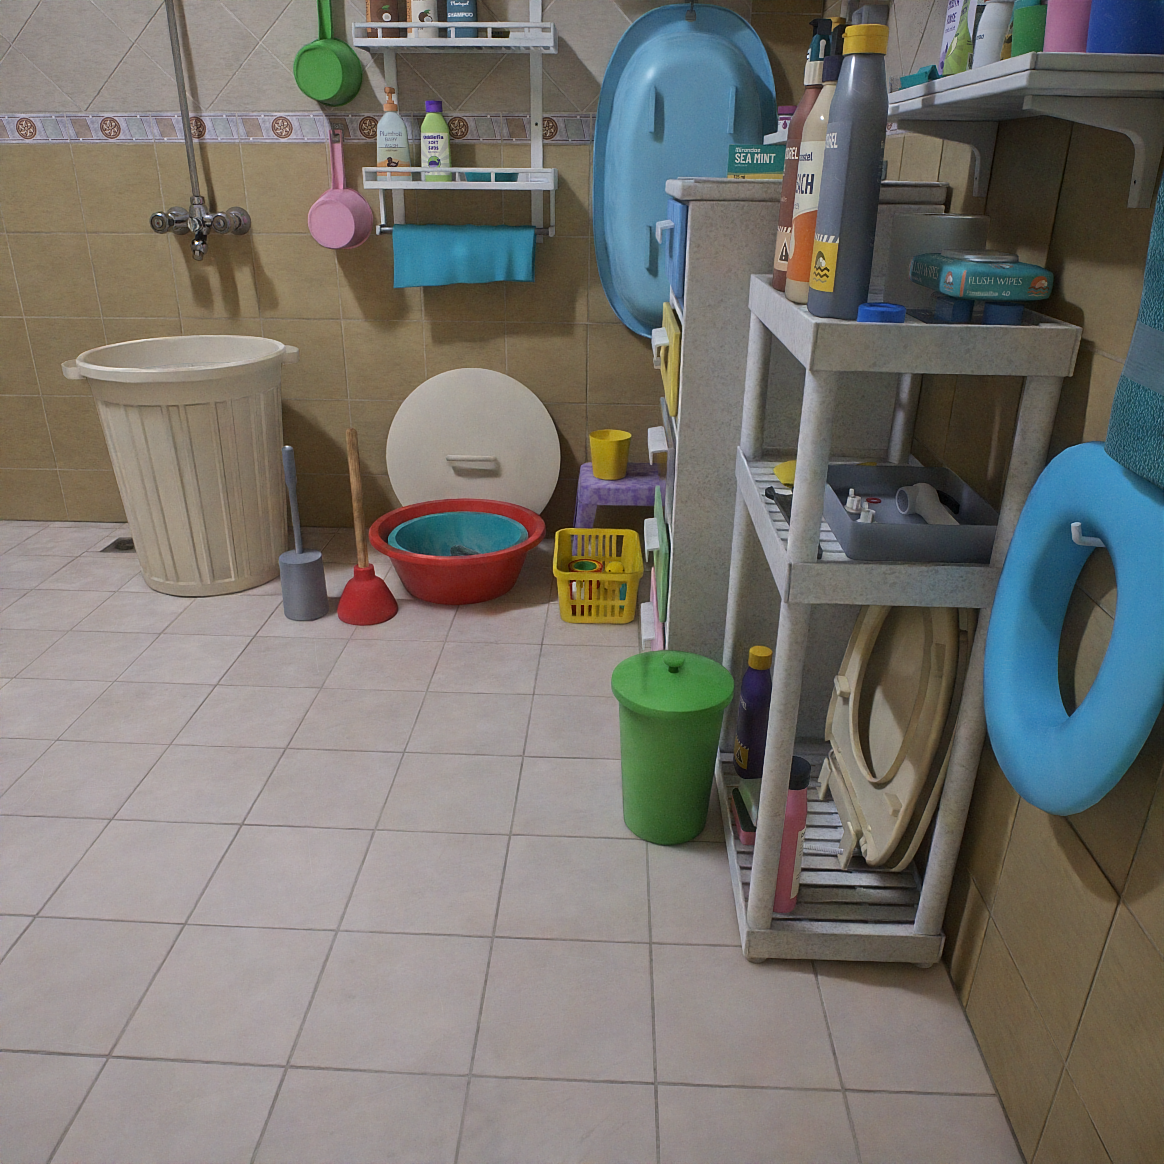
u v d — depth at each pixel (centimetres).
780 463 132.5
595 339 237.2
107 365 216.2
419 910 126.2
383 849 137.6
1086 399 86.5
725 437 137.4
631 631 203.8
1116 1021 78.3
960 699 110.7
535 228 220.2
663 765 131.9
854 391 133.9
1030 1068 93.8
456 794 150.0
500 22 197.5
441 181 216.0
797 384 133.8
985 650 92.9
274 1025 108.7
